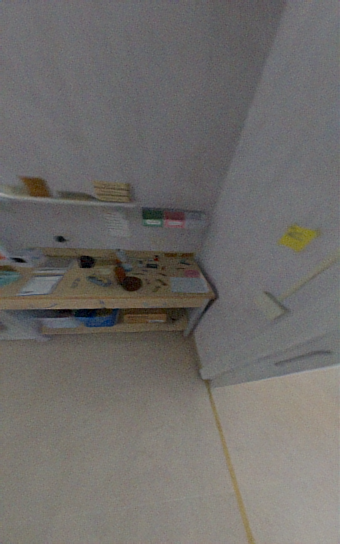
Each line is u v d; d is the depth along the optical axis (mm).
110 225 1031
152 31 497
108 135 684
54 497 689
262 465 813
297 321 414
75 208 929
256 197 599
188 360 1283
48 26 480
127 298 827
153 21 484
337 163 338
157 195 899
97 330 1290
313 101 391
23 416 914
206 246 1133
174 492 722
